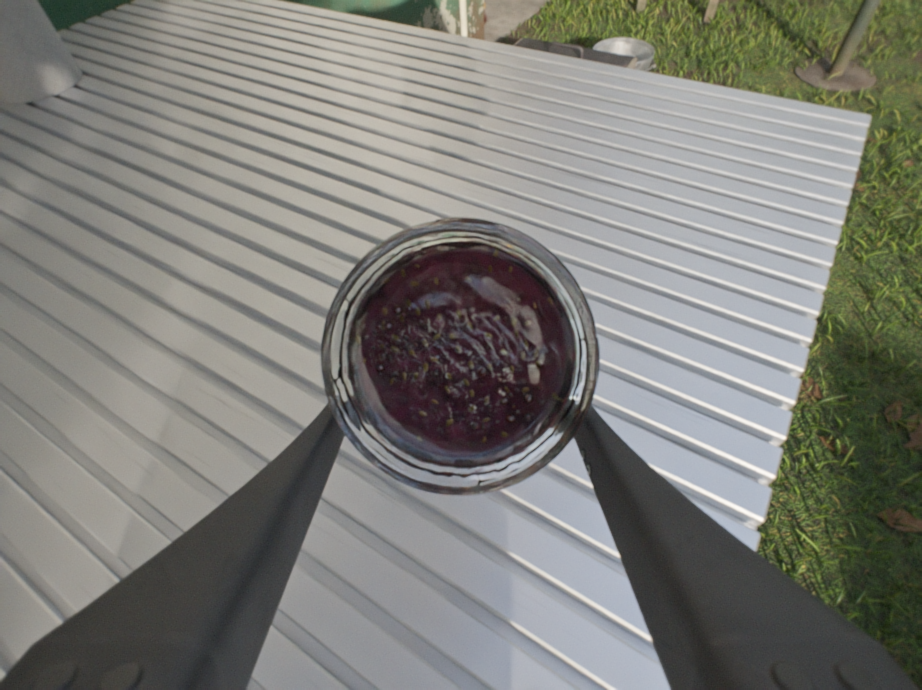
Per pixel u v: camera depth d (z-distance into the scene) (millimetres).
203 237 534
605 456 115
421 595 307
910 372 1261
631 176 557
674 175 554
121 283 514
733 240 492
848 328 1356
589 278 464
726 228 495
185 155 638
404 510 340
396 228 525
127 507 353
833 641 67
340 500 347
